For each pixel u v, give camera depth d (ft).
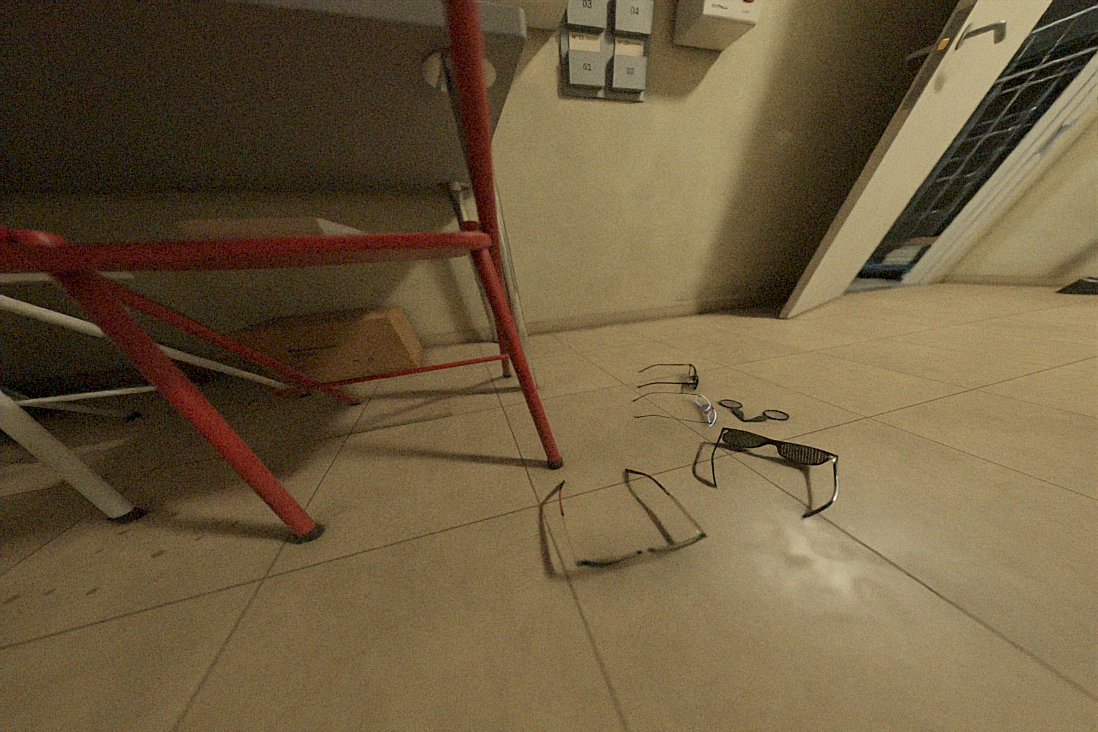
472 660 0.763
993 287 5.339
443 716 0.671
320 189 2.413
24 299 2.427
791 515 1.112
